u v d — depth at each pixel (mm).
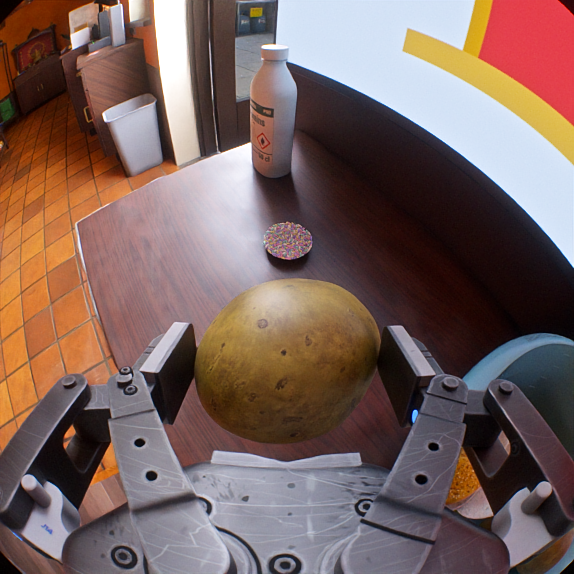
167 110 1221
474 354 299
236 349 97
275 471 50
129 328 291
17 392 789
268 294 113
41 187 1465
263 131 360
